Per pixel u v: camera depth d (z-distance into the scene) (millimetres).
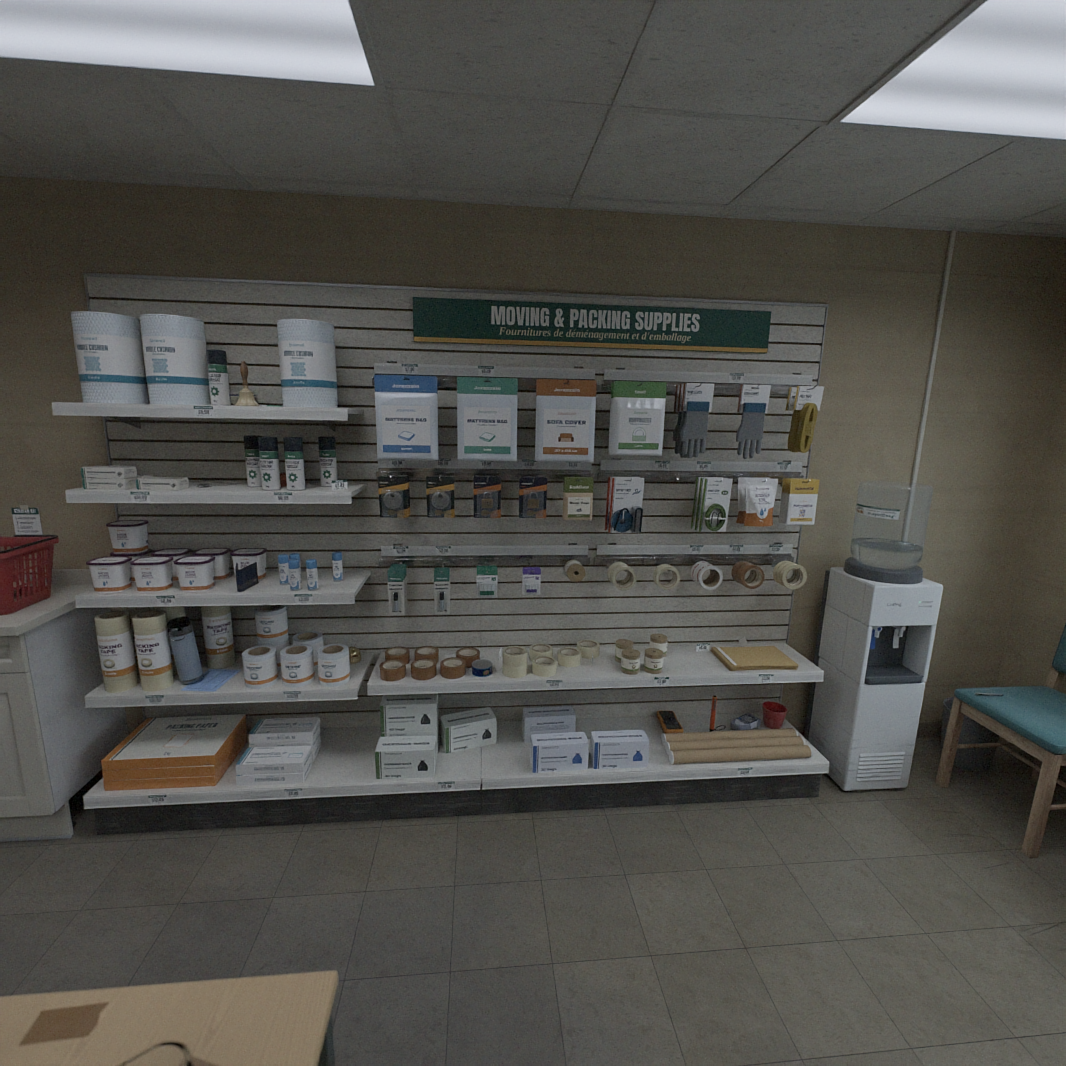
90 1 1129
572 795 2283
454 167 1855
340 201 2104
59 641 2041
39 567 2046
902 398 2484
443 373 2243
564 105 1473
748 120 1528
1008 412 2548
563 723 2428
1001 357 2491
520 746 2397
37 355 2109
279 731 2234
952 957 1690
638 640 2576
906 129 1551
